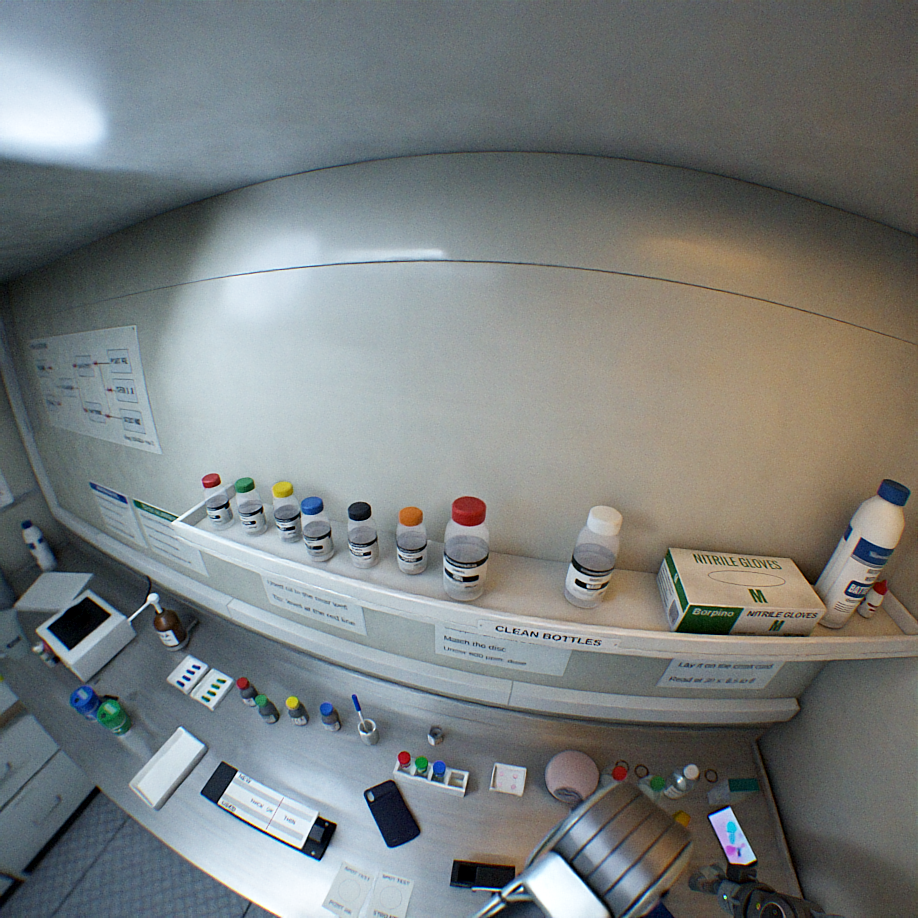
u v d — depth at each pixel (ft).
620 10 0.417
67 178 0.862
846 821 1.122
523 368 1.611
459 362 1.667
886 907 0.674
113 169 0.931
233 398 2.063
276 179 1.487
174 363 2.088
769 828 1.567
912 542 1.355
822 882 1.043
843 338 1.164
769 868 1.320
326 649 2.693
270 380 1.945
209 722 2.387
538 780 2.256
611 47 0.534
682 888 1.361
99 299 2.068
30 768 2.104
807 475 1.436
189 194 1.469
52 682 2.175
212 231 1.665
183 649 3.015
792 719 1.962
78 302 2.146
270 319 1.798
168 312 1.945
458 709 2.727
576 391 1.593
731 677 2.027
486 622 1.489
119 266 1.905
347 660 2.682
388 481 2.011
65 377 2.546
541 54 0.603
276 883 1.395
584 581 1.559
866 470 1.326
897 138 0.458
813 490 1.452
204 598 2.971
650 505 1.711
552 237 1.365
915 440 1.183
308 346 1.809
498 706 2.668
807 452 1.399
